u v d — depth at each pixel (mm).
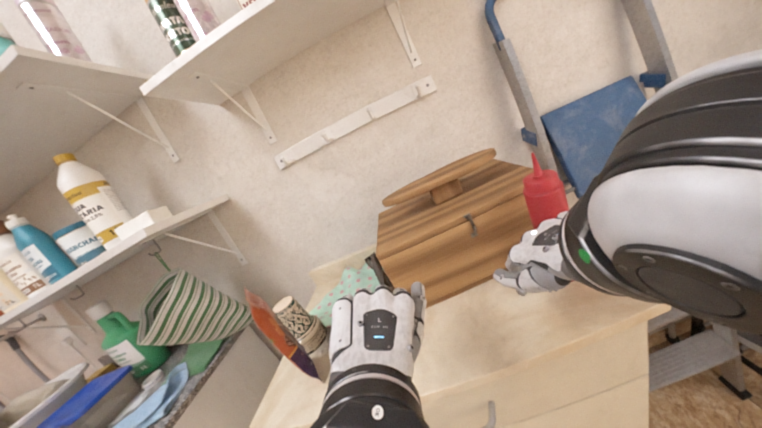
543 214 288
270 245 672
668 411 619
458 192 443
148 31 504
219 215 647
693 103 53
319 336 439
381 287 226
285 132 578
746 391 551
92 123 531
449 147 585
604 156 500
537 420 319
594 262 94
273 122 571
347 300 208
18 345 827
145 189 627
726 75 51
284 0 334
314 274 672
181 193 629
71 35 413
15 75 322
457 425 321
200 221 654
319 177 611
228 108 560
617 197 61
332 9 417
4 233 516
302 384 362
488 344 292
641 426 331
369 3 454
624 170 63
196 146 589
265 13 341
